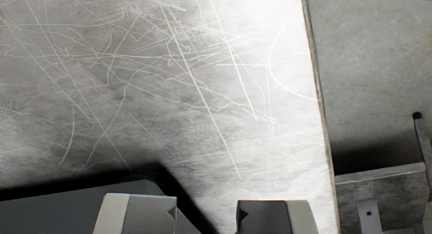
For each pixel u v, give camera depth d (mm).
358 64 1620
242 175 290
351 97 1765
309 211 102
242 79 220
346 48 1557
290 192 310
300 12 188
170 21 191
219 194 310
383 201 1918
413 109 1832
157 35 197
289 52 206
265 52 206
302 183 300
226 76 218
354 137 1980
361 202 1902
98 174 287
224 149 267
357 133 1957
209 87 224
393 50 1565
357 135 1969
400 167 1754
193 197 312
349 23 1467
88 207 267
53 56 205
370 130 1942
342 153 2079
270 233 95
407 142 2023
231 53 206
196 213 332
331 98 1768
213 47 203
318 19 1454
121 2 182
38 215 274
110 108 235
